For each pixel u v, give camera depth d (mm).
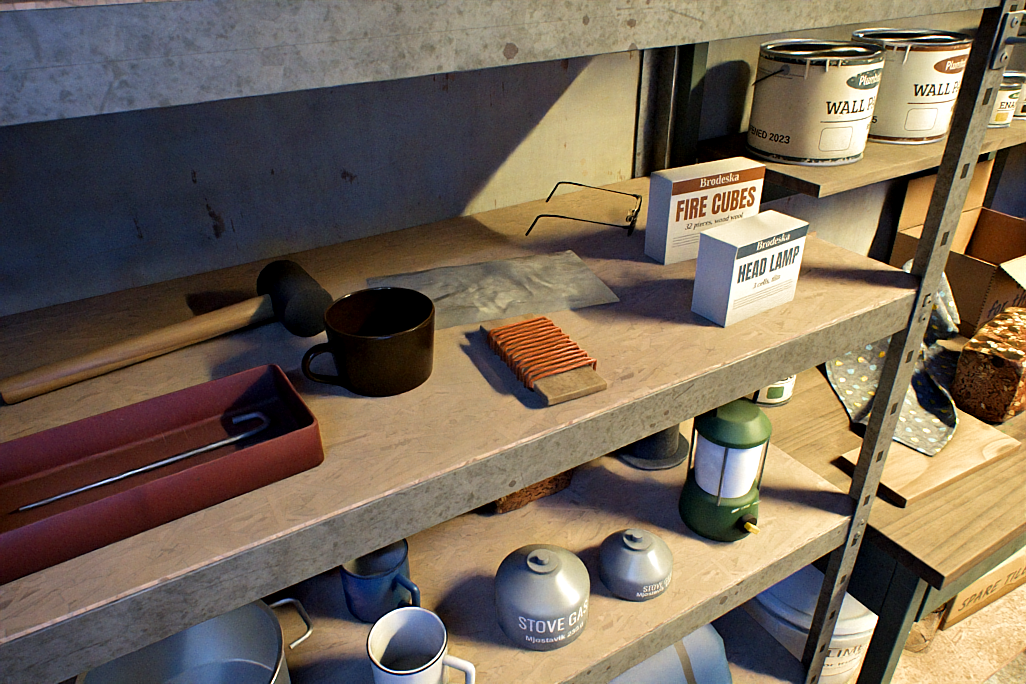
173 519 520
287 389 611
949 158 789
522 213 1058
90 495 542
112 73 345
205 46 360
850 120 1066
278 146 889
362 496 542
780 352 735
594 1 460
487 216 1049
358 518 539
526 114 1048
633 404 649
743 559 929
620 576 865
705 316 772
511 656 812
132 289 858
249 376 625
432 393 658
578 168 1136
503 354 689
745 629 1265
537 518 999
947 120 1192
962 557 1005
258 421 619
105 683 712
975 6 662
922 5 623
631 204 1083
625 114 1139
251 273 891
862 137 1097
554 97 1060
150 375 693
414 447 591
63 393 668
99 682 703
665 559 878
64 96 339
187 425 611
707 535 954
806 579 1469
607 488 1049
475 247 951
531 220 1033
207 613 505
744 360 708
